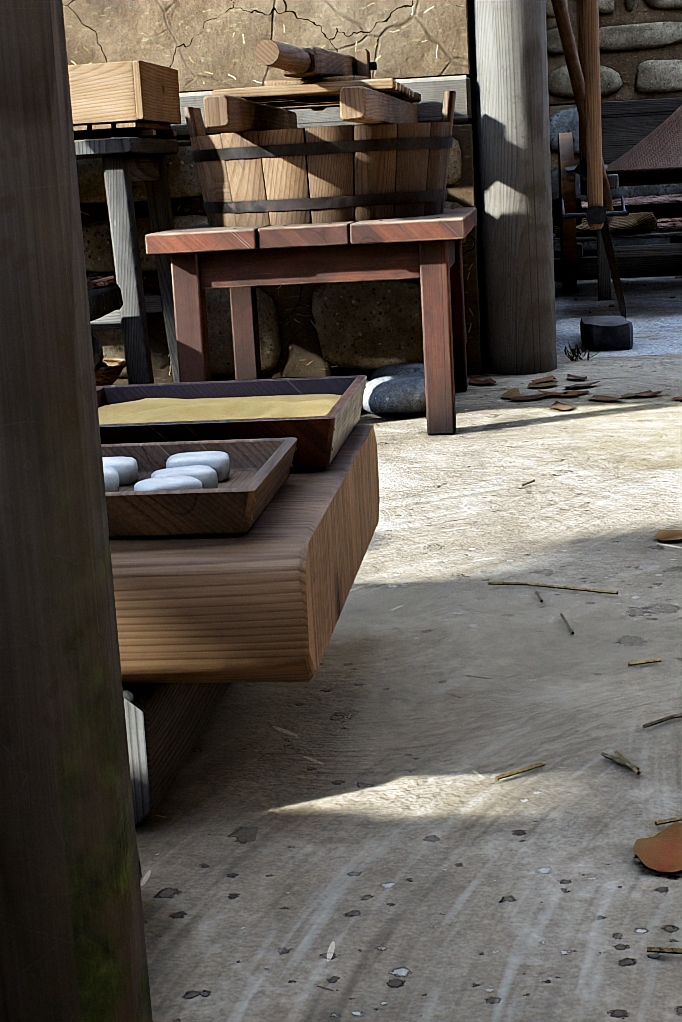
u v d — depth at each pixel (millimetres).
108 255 3346
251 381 1482
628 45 6110
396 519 2010
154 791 1087
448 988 859
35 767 600
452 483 2217
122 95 2900
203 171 2735
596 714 1268
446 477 2262
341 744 1233
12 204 563
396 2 3206
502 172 3223
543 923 926
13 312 568
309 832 1072
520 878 986
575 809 1085
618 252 4866
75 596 600
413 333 3304
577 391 2989
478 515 2007
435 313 2576
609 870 990
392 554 1830
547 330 3305
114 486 1127
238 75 3269
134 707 1066
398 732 1253
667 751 1181
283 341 3356
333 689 1365
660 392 2897
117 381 3413
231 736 1264
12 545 584
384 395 2804
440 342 2584
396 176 2645
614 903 946
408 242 2570
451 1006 840
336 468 1270
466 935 917
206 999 861
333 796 1132
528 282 3263
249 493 1023
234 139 2636
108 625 623
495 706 1300
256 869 1019
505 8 3159
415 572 1743
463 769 1169
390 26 3217
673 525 1895
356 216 2638
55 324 582
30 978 616
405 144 2637
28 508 582
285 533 1050
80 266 600
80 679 606
